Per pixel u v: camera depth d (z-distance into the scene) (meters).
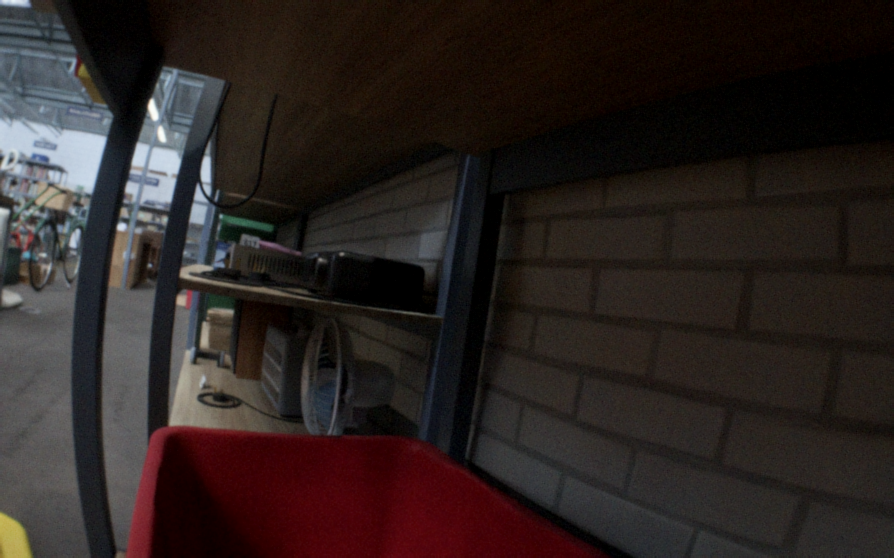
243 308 1.652
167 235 0.562
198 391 1.326
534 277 0.705
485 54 0.442
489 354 0.768
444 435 0.716
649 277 0.521
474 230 0.745
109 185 0.420
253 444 0.477
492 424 0.727
